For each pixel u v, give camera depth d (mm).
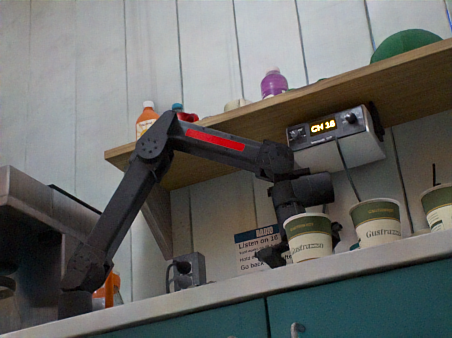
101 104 2336
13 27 2662
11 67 2587
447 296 1045
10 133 2466
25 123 2454
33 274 1797
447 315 1036
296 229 1266
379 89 1703
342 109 1768
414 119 1837
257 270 1874
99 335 1273
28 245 1839
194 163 1950
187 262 1907
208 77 2187
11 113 2500
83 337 1295
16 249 1709
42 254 1809
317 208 1869
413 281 1073
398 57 1628
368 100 1742
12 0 2720
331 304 1113
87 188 2230
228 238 1951
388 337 1059
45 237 1772
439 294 1051
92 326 1274
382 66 1637
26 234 1736
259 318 1155
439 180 1760
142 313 1240
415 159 1805
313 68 2033
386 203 1235
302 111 1761
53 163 2330
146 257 2042
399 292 1076
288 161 1433
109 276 1480
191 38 2274
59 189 1835
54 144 2359
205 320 1195
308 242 1250
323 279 1125
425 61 1620
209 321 1191
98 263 1383
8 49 2629
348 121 1674
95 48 2441
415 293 1065
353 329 1085
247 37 2177
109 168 2222
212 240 1970
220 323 1181
